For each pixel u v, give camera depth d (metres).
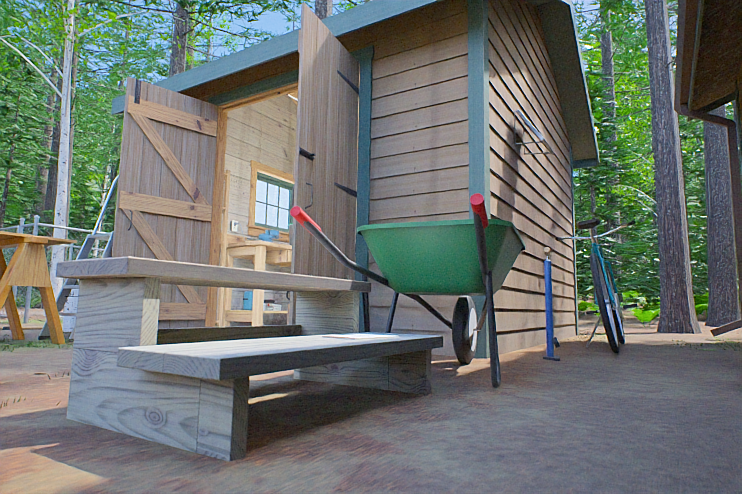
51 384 1.531
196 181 3.854
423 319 2.846
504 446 0.925
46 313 3.009
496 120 3.045
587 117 5.239
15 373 1.752
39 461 0.789
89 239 3.628
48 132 20.575
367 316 1.751
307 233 2.595
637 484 0.733
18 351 2.530
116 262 0.962
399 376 1.522
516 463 0.823
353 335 1.405
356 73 3.249
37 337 3.557
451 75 2.930
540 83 4.286
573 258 5.355
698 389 1.666
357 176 3.188
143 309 0.984
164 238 3.641
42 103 15.127
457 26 2.949
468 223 1.617
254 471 0.760
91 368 1.055
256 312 4.590
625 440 0.984
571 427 1.086
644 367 2.311
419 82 3.046
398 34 3.184
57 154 16.521
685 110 5.172
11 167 14.929
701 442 0.979
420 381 1.482
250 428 1.026
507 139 3.232
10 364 2.000
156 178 3.632
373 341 1.224
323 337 1.347
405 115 3.081
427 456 0.853
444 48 2.982
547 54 4.660
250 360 0.830
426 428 1.053
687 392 1.599
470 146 2.795
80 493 0.659
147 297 0.992
